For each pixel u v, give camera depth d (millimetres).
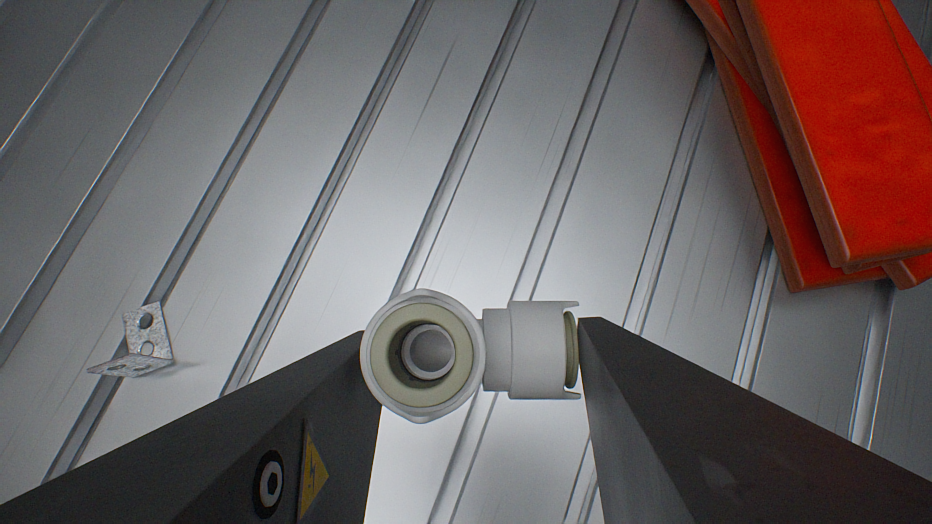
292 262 279
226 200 283
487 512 242
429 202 283
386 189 285
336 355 101
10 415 252
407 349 119
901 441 252
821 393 258
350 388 98
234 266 273
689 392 69
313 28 327
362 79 304
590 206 283
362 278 272
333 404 89
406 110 298
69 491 54
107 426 251
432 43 311
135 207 281
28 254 274
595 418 99
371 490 244
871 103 234
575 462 248
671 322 267
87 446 249
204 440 65
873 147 228
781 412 60
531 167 289
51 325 264
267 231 278
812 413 255
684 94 303
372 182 286
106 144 291
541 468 247
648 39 313
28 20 313
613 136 295
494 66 314
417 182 286
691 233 280
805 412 255
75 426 252
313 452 79
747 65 284
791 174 276
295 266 284
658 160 291
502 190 286
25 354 260
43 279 274
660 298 270
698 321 267
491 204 283
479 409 266
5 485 244
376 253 275
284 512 69
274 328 265
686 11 318
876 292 284
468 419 265
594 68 307
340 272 272
